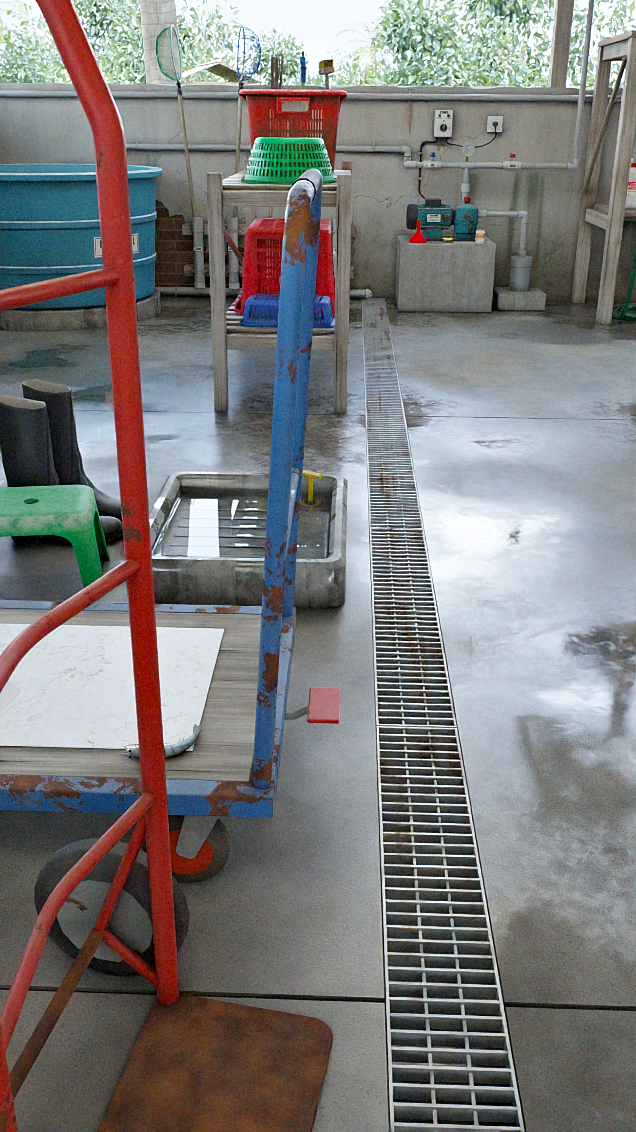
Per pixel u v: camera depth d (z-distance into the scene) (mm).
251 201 3545
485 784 1688
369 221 6168
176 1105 1127
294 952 1344
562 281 6269
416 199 6108
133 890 1224
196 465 3236
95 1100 1139
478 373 4456
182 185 6123
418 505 2915
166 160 6070
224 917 1402
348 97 5859
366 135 5975
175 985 1241
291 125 4090
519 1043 1214
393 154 6011
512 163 5852
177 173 6097
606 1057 1197
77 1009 1255
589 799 1653
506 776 1710
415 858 1525
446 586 2408
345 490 2717
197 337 5142
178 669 1654
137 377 941
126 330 917
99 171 866
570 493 3020
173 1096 1138
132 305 914
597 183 5937
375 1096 1146
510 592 2380
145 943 1253
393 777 1709
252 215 4798
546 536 2704
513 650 2118
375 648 2121
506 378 4373
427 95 5841
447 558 2562
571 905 1429
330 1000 1278
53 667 1657
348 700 1930
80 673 1639
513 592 2380
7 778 1382
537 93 5853
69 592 2360
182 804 1358
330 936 1371
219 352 3750
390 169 6045
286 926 1387
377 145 5994
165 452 3360
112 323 916
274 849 1533
